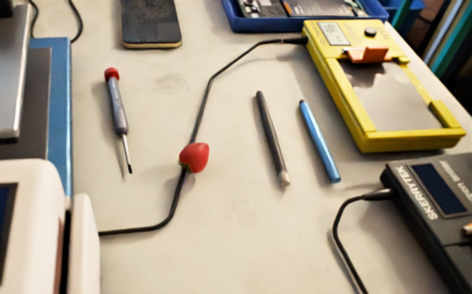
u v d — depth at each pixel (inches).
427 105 15.78
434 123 15.12
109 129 14.84
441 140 14.74
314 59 17.99
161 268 11.48
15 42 12.85
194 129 14.93
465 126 16.42
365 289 11.30
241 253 11.97
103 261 11.49
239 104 16.27
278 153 14.19
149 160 14.02
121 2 20.03
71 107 14.64
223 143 14.81
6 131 10.45
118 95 15.43
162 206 12.84
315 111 16.33
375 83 16.45
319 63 17.52
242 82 17.19
